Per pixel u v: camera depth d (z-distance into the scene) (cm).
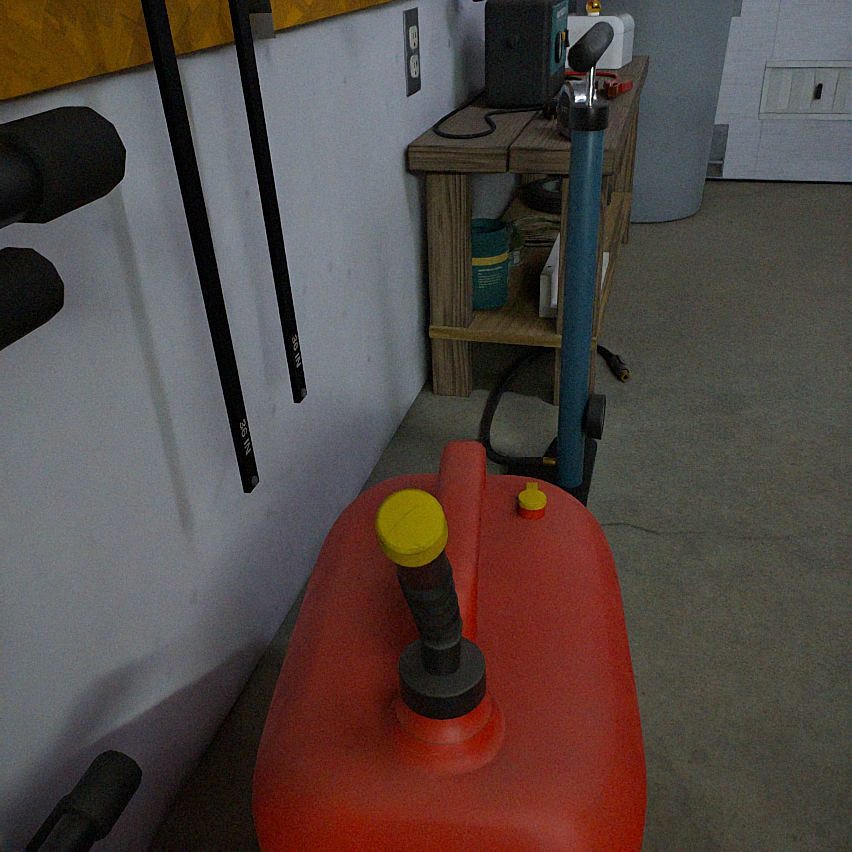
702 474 124.6
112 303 63.4
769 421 137.1
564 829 46.7
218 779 82.3
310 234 97.5
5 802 57.6
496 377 154.3
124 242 64.1
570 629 57.7
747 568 106.2
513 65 142.9
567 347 110.7
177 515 75.4
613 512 117.4
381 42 113.9
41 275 33.8
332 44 98.1
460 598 53.5
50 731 61.4
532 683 53.5
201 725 83.8
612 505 118.8
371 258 118.7
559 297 134.7
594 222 102.5
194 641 80.7
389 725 50.2
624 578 105.4
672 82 211.5
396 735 49.2
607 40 95.2
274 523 95.9
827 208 236.2
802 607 99.8
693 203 232.5
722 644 95.2
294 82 89.5
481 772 47.9
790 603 100.4
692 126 219.0
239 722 88.2
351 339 114.2
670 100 213.7
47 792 61.8
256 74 67.3
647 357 159.1
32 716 59.4
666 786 79.8
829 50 240.6
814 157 254.5
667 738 84.5
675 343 163.9
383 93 116.7
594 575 63.8
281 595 99.9
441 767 47.8
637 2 203.7
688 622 98.4
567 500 71.5
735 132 256.9
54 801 62.7
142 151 65.1
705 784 79.8
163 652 75.5
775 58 245.0
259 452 90.3
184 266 72.4
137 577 70.3
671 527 114.0
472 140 126.0
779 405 141.5
